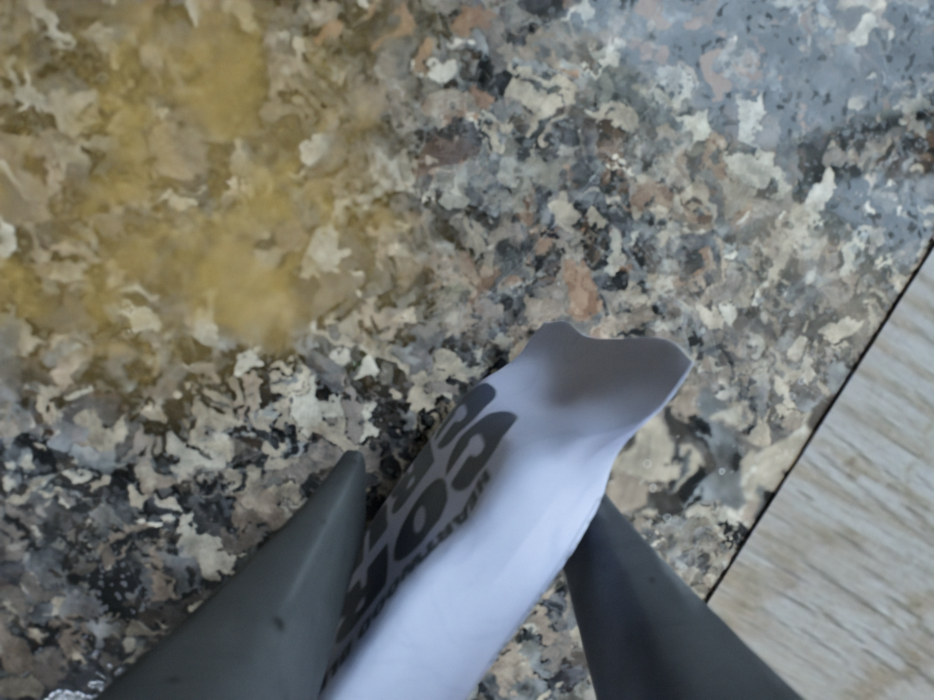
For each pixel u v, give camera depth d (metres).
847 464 0.137
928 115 0.128
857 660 0.145
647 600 0.062
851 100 0.126
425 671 0.073
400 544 0.089
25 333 0.111
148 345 0.115
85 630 0.121
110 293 0.112
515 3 0.114
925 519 0.142
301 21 0.110
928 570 0.144
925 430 0.138
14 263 0.109
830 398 0.135
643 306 0.126
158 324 0.114
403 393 0.122
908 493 0.140
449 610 0.073
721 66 0.121
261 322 0.117
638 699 0.055
